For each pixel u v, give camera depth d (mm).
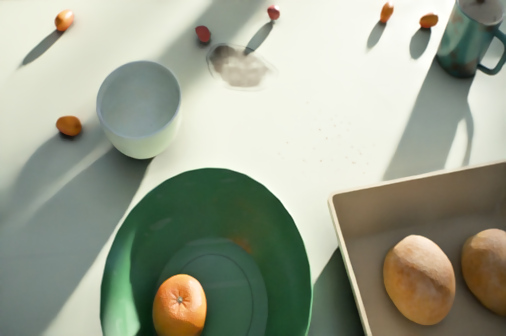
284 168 631
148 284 508
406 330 517
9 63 702
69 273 530
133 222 499
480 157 666
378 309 528
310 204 603
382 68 754
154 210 518
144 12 789
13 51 716
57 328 496
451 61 744
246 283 527
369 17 824
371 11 834
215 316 504
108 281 459
